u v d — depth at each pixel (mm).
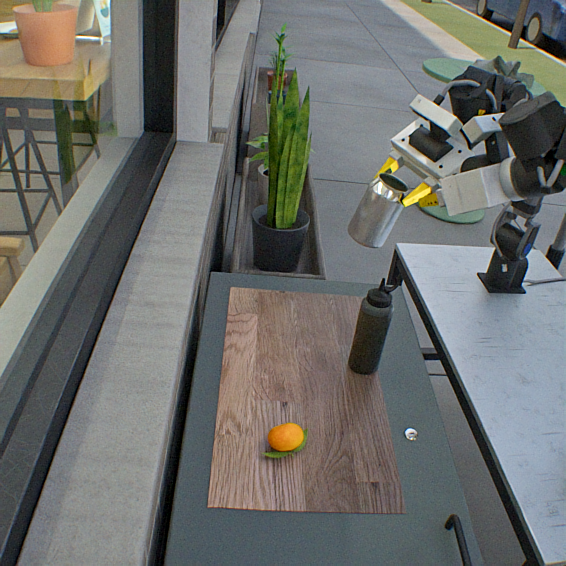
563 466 878
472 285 1310
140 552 440
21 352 570
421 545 776
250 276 1299
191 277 769
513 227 1246
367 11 9268
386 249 2523
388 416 983
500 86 842
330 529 786
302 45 6118
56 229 841
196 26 1052
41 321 614
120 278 753
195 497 808
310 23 7480
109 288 698
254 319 1168
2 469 451
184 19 1043
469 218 2840
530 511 801
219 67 1731
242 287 1260
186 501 801
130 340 651
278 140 1531
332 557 750
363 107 4325
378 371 1077
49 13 933
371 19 8491
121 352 633
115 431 540
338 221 2696
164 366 622
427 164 863
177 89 1122
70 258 722
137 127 1165
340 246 2502
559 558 736
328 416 967
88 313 635
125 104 1136
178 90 1123
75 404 561
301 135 1452
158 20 1002
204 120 1161
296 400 992
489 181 689
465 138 884
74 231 841
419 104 851
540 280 1348
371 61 5805
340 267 2359
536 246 2715
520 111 645
